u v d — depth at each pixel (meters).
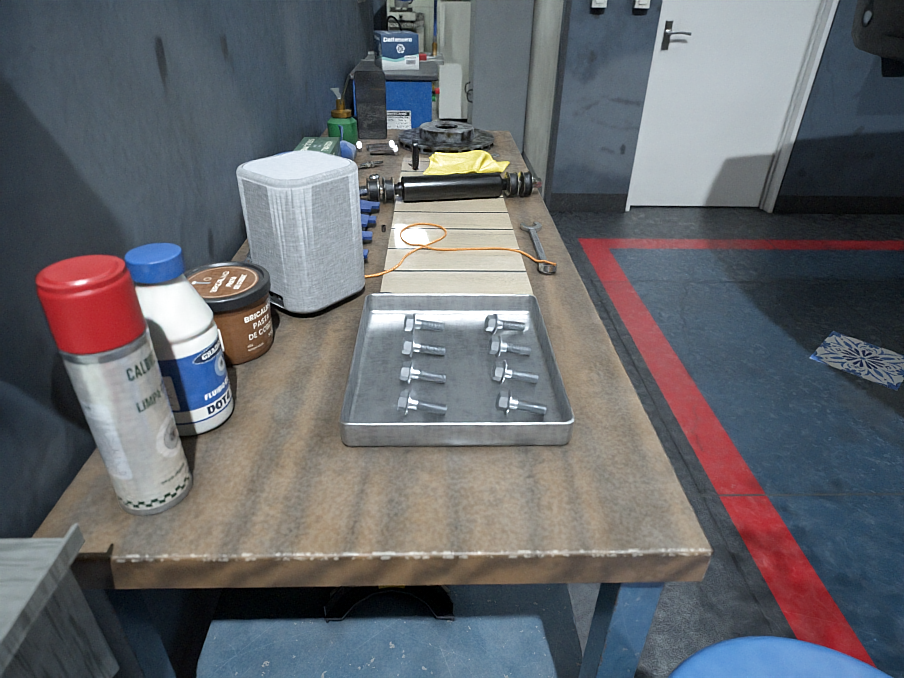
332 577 0.461
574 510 0.491
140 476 0.457
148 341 0.429
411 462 0.536
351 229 0.744
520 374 0.631
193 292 0.519
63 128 0.517
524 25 4.294
